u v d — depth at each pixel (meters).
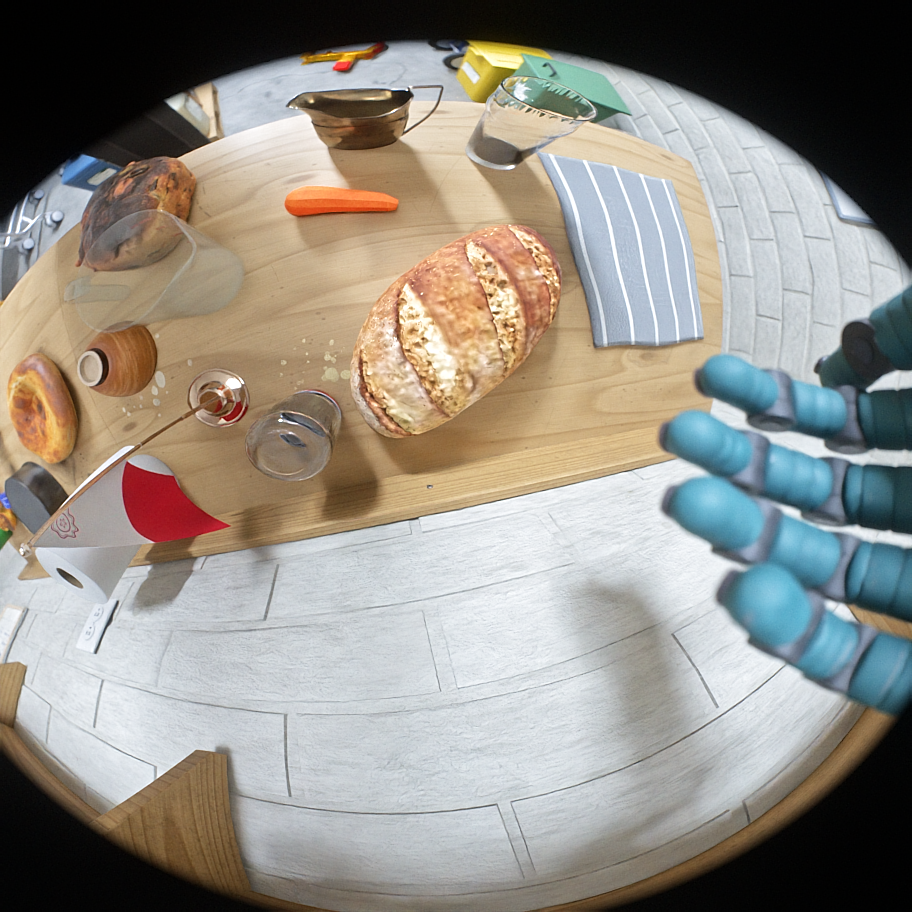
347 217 0.187
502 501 0.357
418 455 0.398
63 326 0.141
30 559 0.354
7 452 0.187
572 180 0.157
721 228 0.307
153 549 0.340
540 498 0.349
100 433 0.265
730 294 0.473
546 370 0.345
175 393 0.273
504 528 0.315
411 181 0.163
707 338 0.325
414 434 0.329
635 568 0.233
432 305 0.217
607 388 0.372
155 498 0.228
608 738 0.111
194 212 0.125
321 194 0.141
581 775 0.092
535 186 0.172
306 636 0.226
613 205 0.181
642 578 0.222
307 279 0.230
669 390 0.386
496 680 0.175
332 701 0.170
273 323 0.254
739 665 0.117
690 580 0.203
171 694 0.156
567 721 0.132
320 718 0.154
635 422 0.419
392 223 0.201
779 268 0.241
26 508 0.219
